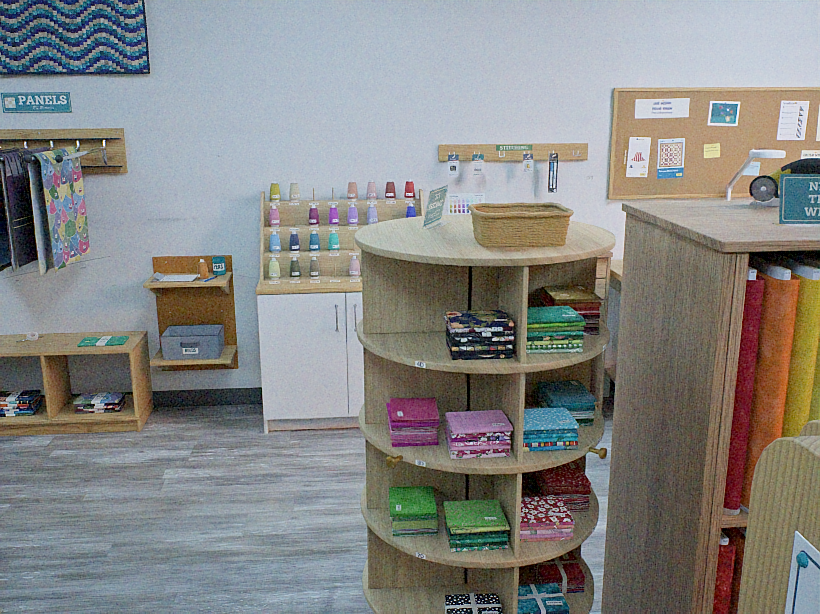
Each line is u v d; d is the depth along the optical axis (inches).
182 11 159.21
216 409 177.86
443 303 78.22
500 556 74.43
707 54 170.17
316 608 108.92
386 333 78.43
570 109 170.58
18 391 168.96
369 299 77.48
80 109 162.14
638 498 87.94
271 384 161.58
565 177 174.14
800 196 72.40
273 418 163.43
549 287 80.86
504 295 75.60
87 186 166.00
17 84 159.95
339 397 163.52
